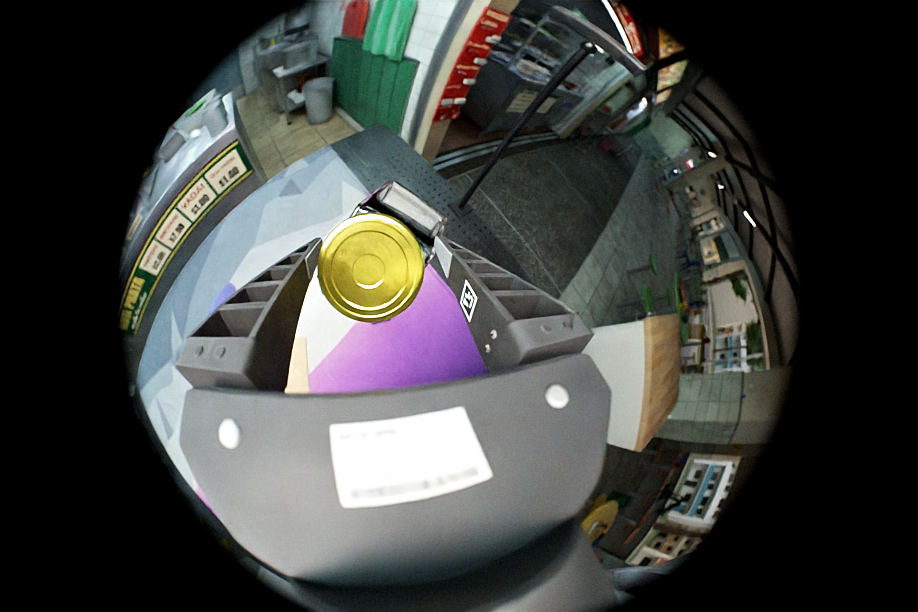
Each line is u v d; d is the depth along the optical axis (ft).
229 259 1.157
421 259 0.389
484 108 4.566
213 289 1.048
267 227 1.357
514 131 1.058
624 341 2.586
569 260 6.003
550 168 6.753
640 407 2.112
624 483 6.170
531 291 0.296
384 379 1.582
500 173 5.662
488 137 5.895
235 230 1.196
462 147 5.371
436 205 1.995
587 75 4.163
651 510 3.716
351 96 3.198
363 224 0.337
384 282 0.388
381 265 0.377
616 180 9.718
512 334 0.219
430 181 2.021
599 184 8.280
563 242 6.051
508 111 4.614
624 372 2.518
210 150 0.649
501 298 0.275
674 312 5.485
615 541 4.357
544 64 4.352
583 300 5.955
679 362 2.812
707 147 8.355
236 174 1.311
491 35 1.119
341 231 0.329
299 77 2.302
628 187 10.575
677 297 4.750
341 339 1.514
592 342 3.207
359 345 1.559
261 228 1.329
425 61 1.718
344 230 0.331
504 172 5.735
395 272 0.387
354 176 1.735
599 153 9.828
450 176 5.007
